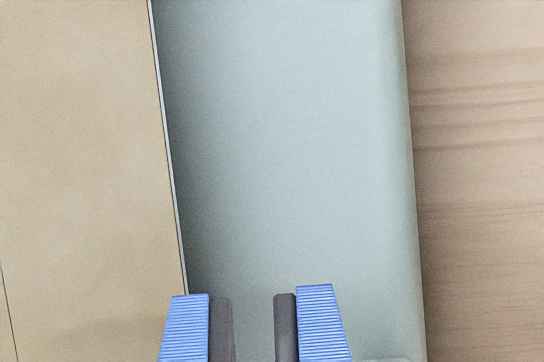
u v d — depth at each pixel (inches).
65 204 20.07
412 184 22.20
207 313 4.56
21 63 19.45
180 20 20.91
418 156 23.42
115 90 19.39
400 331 22.14
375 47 20.66
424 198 23.65
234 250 22.03
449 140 23.25
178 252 20.07
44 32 19.25
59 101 19.56
